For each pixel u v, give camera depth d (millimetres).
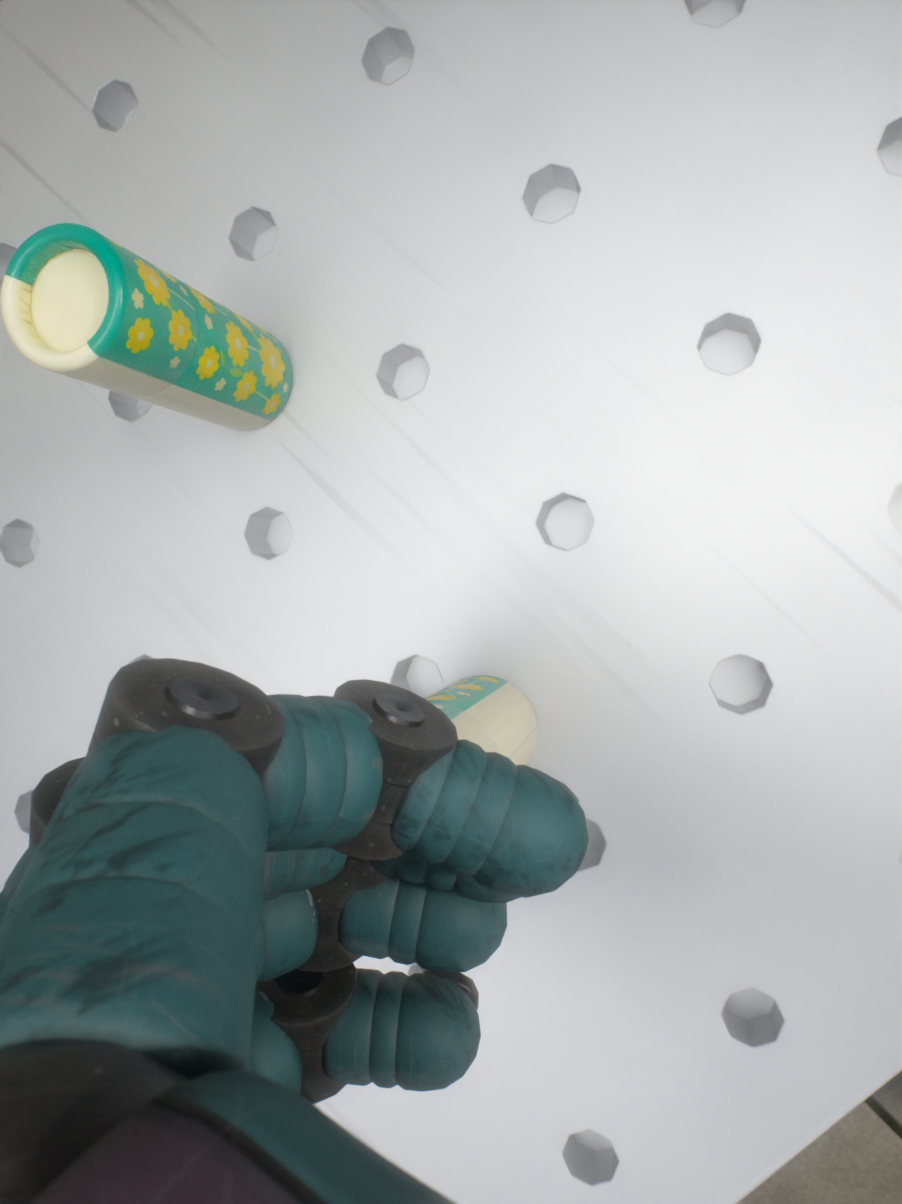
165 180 213
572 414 190
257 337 191
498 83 192
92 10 216
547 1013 197
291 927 101
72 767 84
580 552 191
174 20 211
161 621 218
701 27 181
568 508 203
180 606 216
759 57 178
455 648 199
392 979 113
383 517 202
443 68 195
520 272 192
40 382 224
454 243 195
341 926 106
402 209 198
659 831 189
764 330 180
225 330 176
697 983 188
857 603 177
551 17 188
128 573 220
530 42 189
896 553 175
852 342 176
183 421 214
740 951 186
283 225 206
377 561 203
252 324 194
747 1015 197
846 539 177
